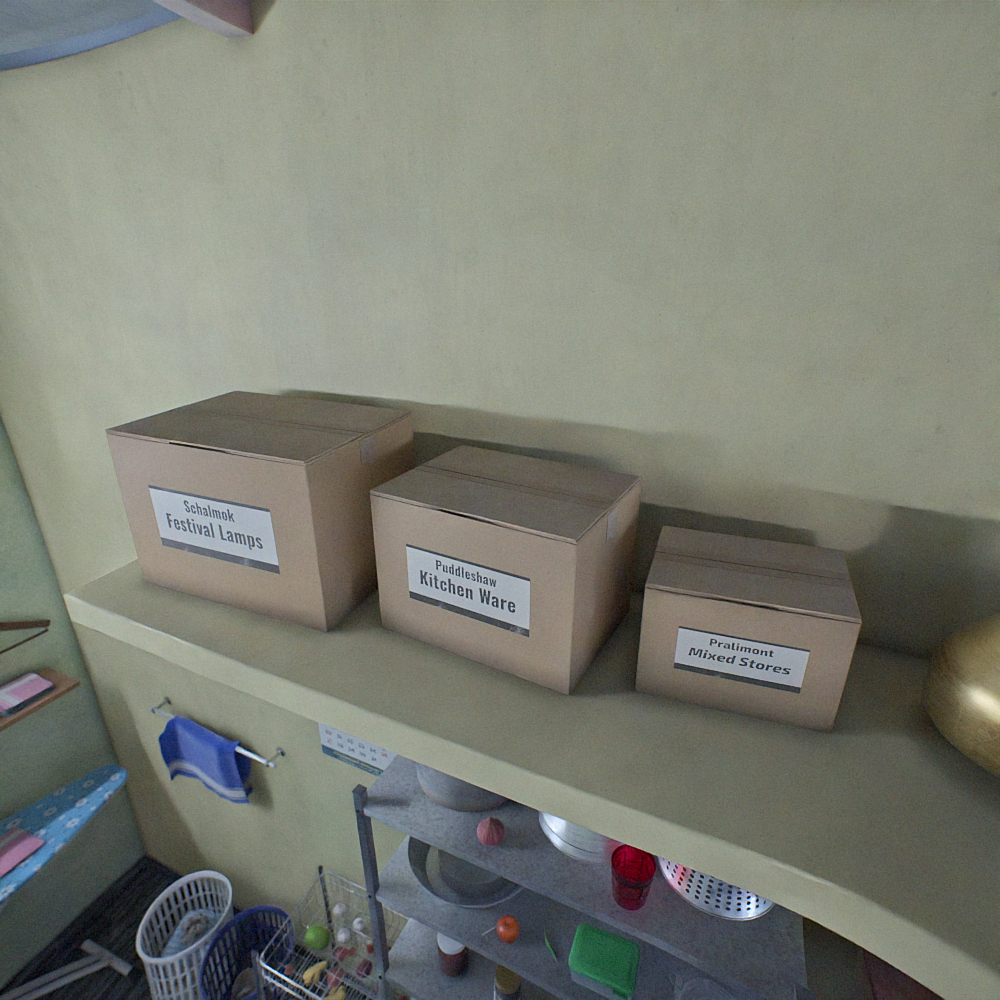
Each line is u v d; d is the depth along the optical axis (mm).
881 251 942
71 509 2262
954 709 855
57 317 1893
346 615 1260
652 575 987
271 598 1238
